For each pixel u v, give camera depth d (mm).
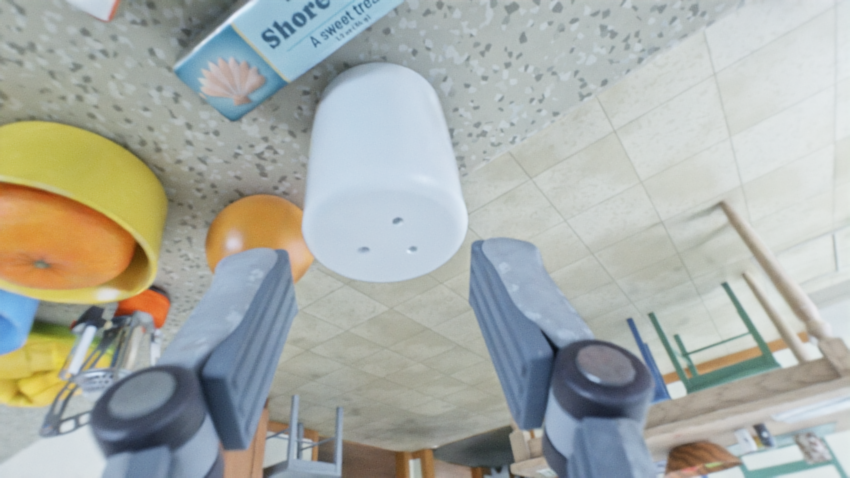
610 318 2402
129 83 168
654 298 2270
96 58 160
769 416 1382
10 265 171
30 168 154
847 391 1240
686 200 1675
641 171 1530
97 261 179
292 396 2852
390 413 3305
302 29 143
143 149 193
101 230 174
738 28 1142
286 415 3140
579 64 180
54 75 163
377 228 142
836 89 1324
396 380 2807
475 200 1570
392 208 136
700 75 1245
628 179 1555
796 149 1511
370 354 2474
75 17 148
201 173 206
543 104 194
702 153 1487
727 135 1433
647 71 1220
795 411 1337
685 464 1516
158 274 263
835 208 1801
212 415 58
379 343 2378
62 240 166
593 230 1769
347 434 3628
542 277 76
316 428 3432
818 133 1461
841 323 1601
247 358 61
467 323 2290
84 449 1664
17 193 160
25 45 154
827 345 1296
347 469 4608
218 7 150
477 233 1717
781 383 1340
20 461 1505
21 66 159
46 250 166
